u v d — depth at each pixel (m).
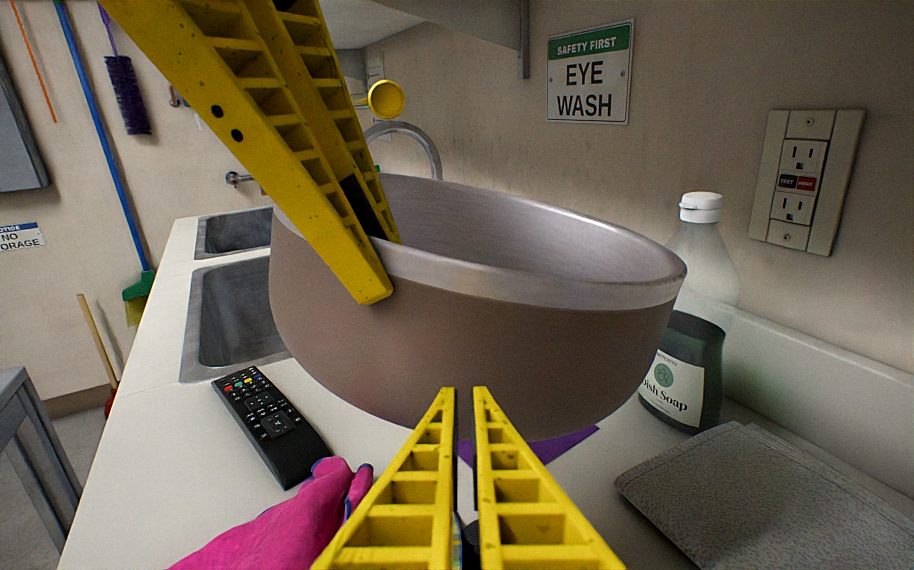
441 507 0.091
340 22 0.883
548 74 0.658
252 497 0.402
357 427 0.479
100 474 0.439
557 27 0.623
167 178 1.976
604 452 0.425
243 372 0.557
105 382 2.109
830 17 0.355
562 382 0.176
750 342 0.450
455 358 0.167
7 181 1.673
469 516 0.370
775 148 0.406
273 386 0.520
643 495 0.357
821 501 0.341
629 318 0.179
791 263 0.419
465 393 0.172
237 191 2.107
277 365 0.602
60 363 2.011
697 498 0.351
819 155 0.376
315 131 0.164
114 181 1.857
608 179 0.600
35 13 1.654
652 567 0.322
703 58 0.452
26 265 1.858
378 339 0.171
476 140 0.886
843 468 0.390
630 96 0.540
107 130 1.840
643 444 0.431
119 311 2.048
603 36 0.554
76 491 0.680
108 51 1.770
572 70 0.613
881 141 0.344
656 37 0.493
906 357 0.358
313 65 0.174
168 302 0.825
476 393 0.146
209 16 0.136
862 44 0.341
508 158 0.800
